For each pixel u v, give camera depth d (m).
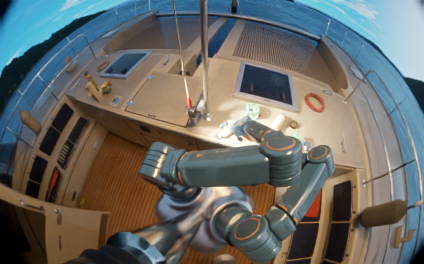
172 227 0.105
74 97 1.176
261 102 1.092
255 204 1.476
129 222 1.237
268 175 0.256
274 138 0.292
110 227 1.133
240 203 0.448
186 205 0.428
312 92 1.248
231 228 0.315
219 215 0.400
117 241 0.051
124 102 1.093
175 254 0.065
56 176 0.944
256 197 1.525
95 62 1.613
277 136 0.305
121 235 0.054
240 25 2.959
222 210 0.420
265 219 0.270
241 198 0.467
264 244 0.219
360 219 0.463
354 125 1.029
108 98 1.125
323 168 0.319
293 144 0.246
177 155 0.324
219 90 1.181
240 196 0.475
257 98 1.088
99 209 1.240
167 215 0.420
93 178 1.479
